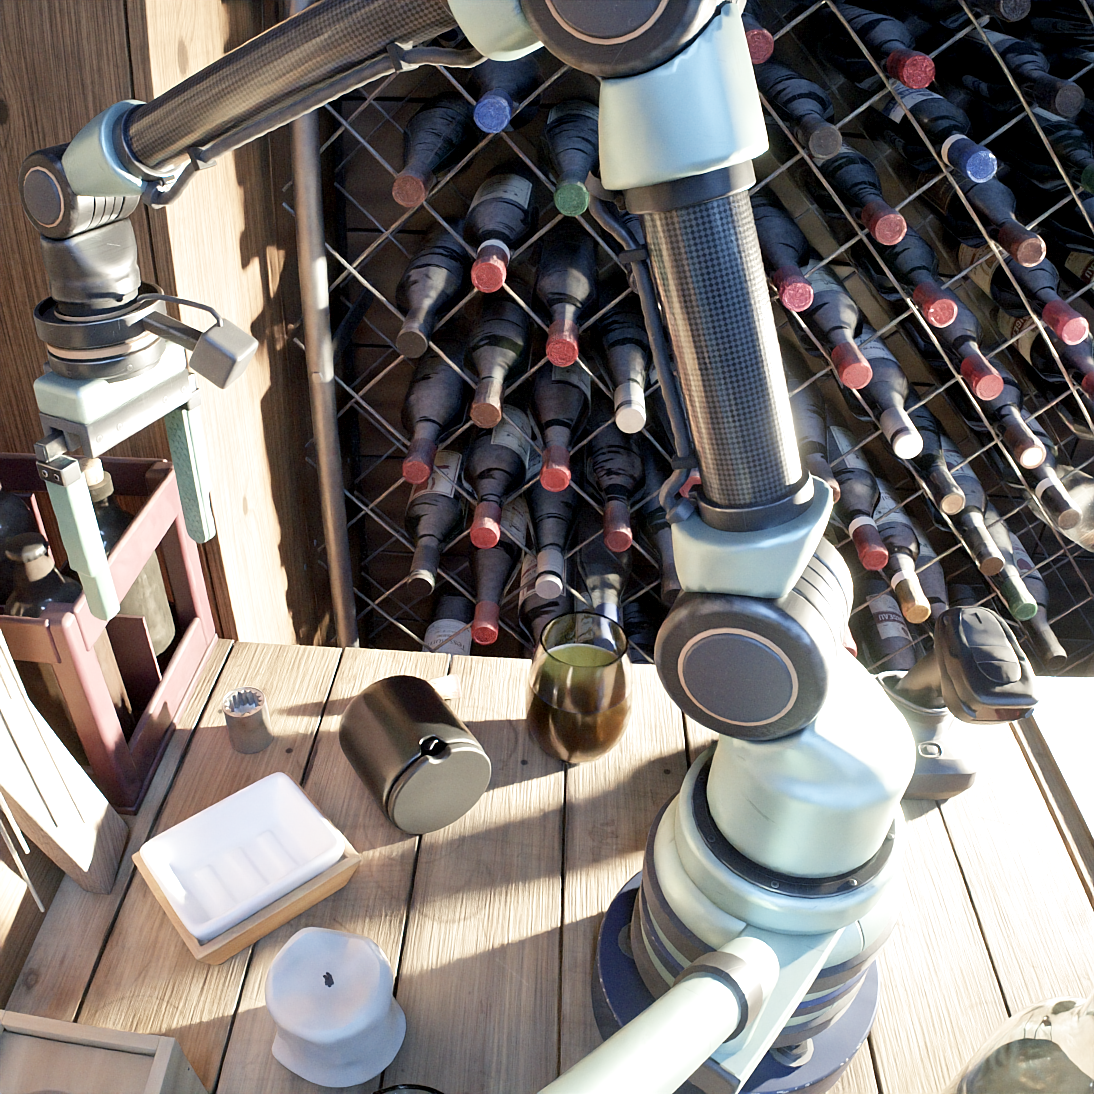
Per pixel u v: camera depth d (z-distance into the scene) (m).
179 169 0.396
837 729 0.373
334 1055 0.451
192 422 0.528
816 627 0.346
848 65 0.779
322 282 0.840
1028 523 1.262
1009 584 1.040
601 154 0.286
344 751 0.643
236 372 0.436
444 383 0.999
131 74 0.557
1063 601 1.392
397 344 0.828
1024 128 0.841
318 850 0.577
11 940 0.498
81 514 0.460
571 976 0.551
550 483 0.912
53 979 0.507
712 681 0.361
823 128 0.714
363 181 1.027
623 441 1.059
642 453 1.076
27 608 0.550
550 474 0.906
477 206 0.868
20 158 0.582
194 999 0.512
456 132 0.849
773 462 0.330
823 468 0.940
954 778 0.680
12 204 0.601
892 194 1.031
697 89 0.261
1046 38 0.803
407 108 0.979
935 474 0.955
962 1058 0.509
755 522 0.336
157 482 0.666
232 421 0.792
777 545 0.330
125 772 0.602
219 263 0.725
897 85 0.785
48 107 0.562
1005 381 0.955
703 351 0.312
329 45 0.306
